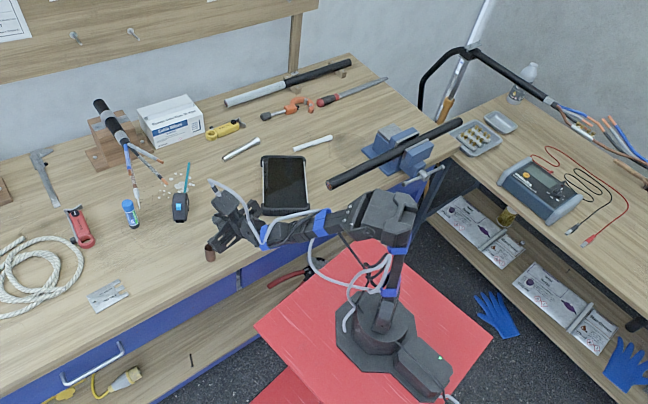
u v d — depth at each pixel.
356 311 1.038
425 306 1.149
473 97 2.648
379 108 1.647
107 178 1.278
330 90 1.680
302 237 0.876
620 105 2.044
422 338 1.092
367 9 1.853
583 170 1.810
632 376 1.830
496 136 1.841
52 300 1.033
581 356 1.857
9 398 1.001
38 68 1.141
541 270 2.075
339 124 1.561
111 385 1.522
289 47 1.637
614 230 1.619
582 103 2.170
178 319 1.230
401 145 1.347
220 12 1.343
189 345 1.664
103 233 1.161
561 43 2.138
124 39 1.221
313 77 1.674
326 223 0.838
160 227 1.194
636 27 1.884
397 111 1.649
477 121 1.886
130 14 1.187
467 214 2.236
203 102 1.543
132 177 1.148
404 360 0.995
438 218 2.236
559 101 2.254
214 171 1.346
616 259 1.534
